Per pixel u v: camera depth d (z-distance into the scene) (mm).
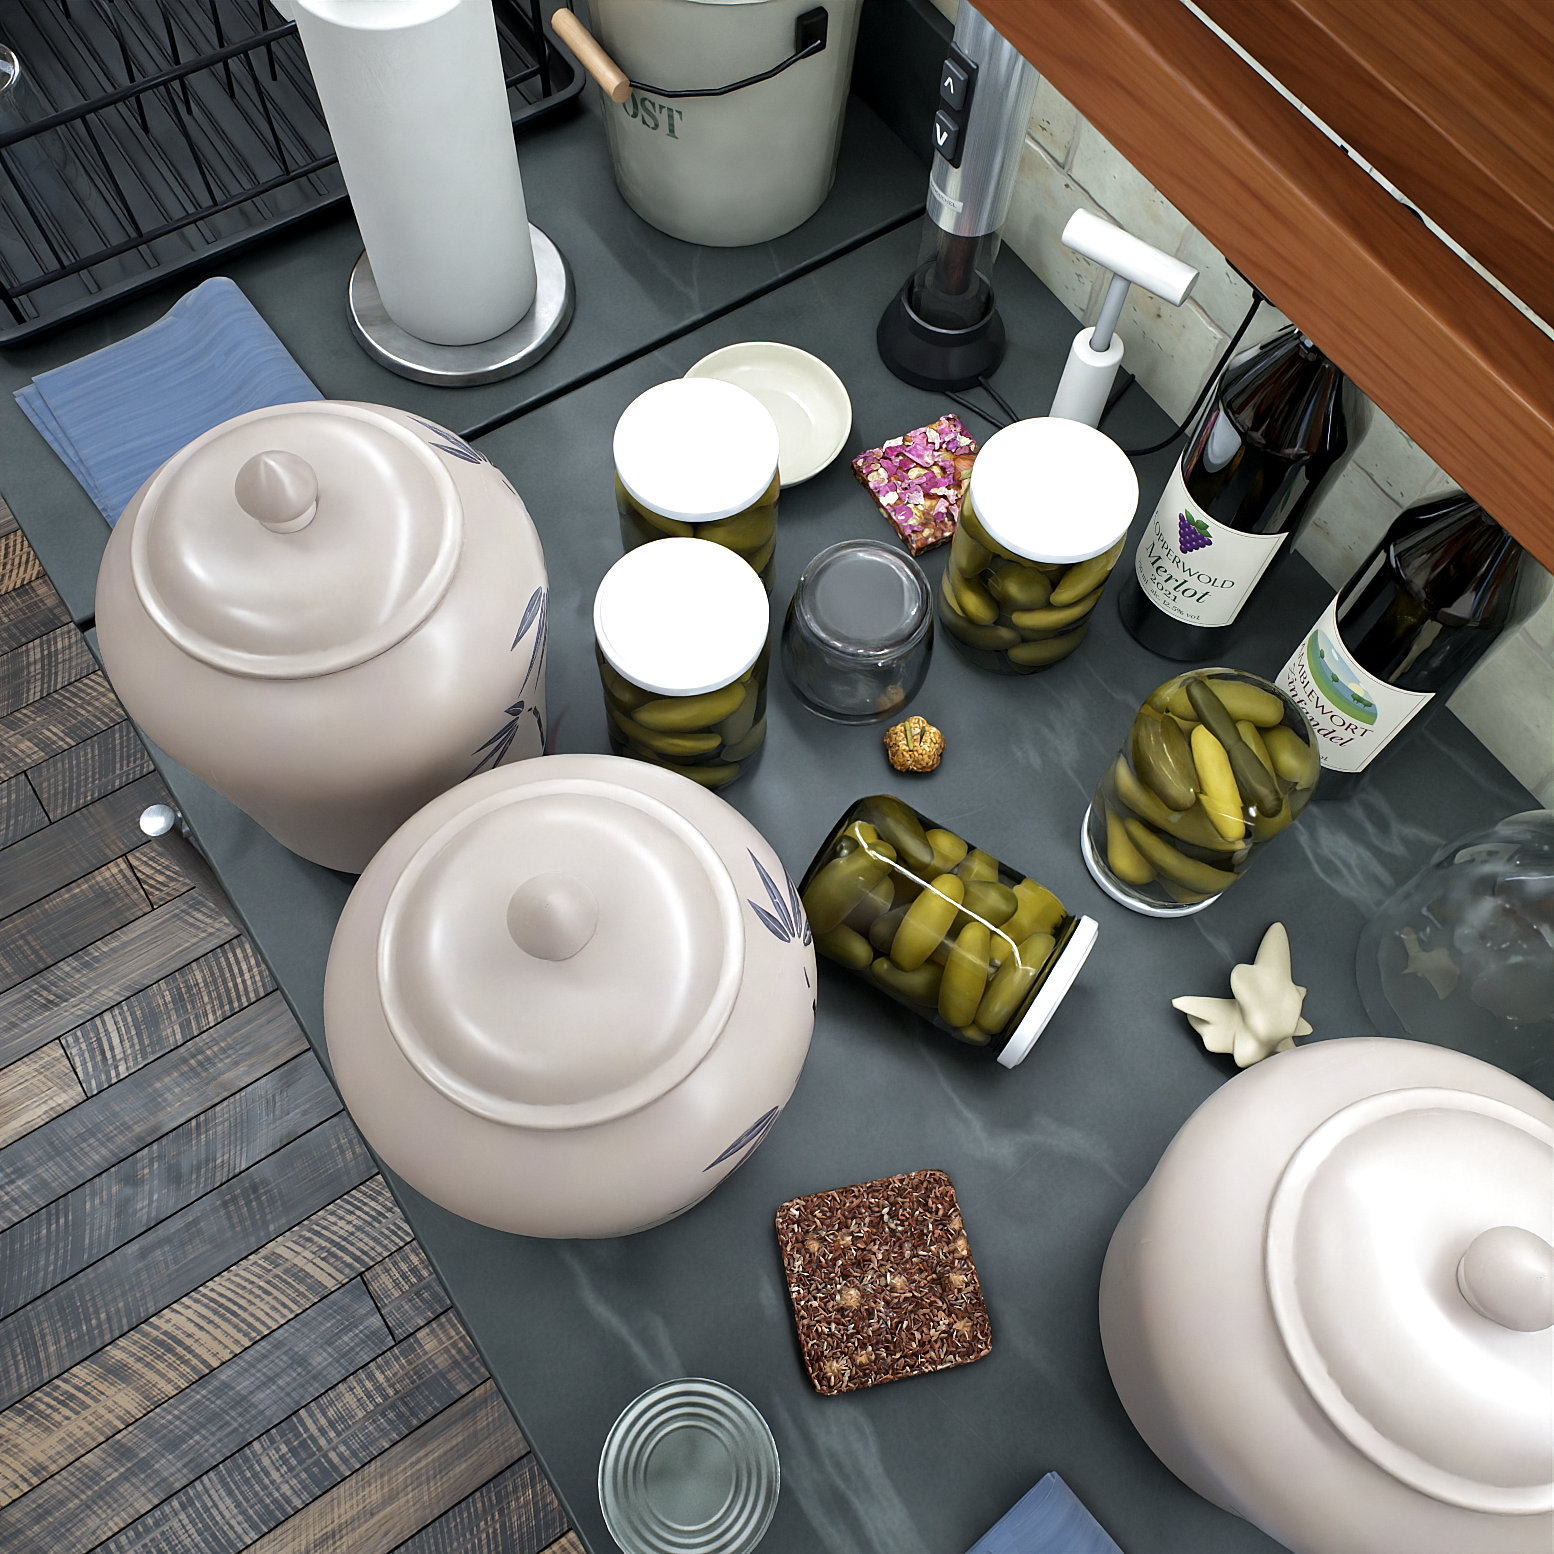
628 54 858
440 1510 1481
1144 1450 684
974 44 730
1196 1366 526
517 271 899
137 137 993
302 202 978
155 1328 1543
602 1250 712
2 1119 1627
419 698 618
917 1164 734
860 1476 675
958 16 733
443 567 619
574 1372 690
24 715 1830
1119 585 878
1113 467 749
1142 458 917
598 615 702
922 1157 735
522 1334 696
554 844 551
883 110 1022
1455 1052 578
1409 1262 498
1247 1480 517
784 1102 577
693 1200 570
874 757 826
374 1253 1579
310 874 788
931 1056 757
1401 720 725
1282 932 783
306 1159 1618
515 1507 1484
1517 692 798
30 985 1690
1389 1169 513
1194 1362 526
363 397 919
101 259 913
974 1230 721
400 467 625
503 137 819
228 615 594
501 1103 526
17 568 1916
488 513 649
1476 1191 509
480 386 925
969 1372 695
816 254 978
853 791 817
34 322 907
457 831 569
